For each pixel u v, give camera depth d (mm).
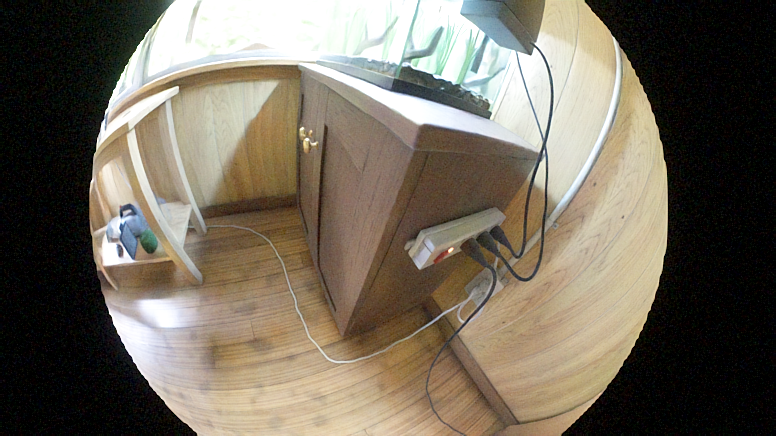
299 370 464
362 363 536
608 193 201
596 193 228
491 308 487
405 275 348
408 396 465
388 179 185
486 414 392
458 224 271
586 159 238
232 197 806
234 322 504
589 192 243
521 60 300
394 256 262
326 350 544
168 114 346
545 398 245
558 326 294
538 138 328
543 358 310
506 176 277
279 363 460
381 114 157
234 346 440
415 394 472
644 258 99
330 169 371
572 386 177
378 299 381
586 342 205
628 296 125
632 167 135
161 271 477
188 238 656
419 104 187
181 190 526
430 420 391
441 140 137
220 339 435
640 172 114
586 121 217
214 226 758
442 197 215
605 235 211
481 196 274
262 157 770
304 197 724
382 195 199
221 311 510
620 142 153
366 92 175
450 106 282
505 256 444
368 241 245
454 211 258
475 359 534
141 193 244
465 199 251
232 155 684
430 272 427
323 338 573
